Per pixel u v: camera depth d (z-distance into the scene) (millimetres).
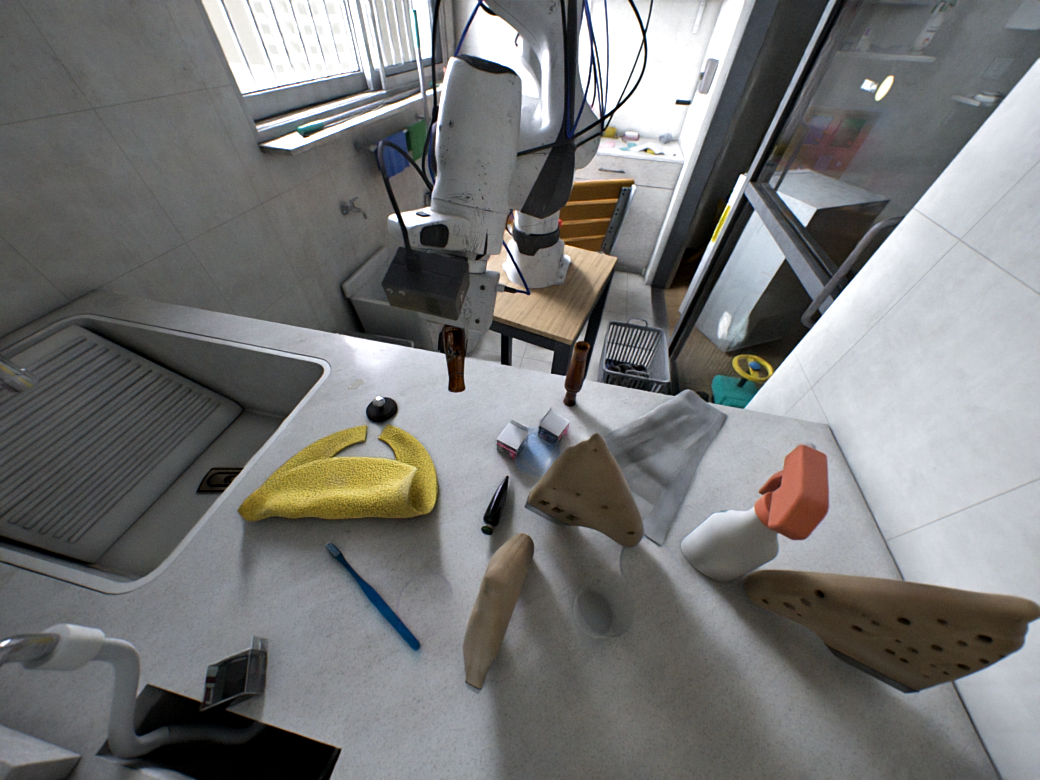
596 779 323
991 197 436
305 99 1367
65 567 423
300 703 350
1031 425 360
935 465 442
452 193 362
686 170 2052
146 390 761
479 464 540
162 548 646
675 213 2229
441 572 435
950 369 445
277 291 1299
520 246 868
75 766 316
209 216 1020
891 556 474
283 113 1298
